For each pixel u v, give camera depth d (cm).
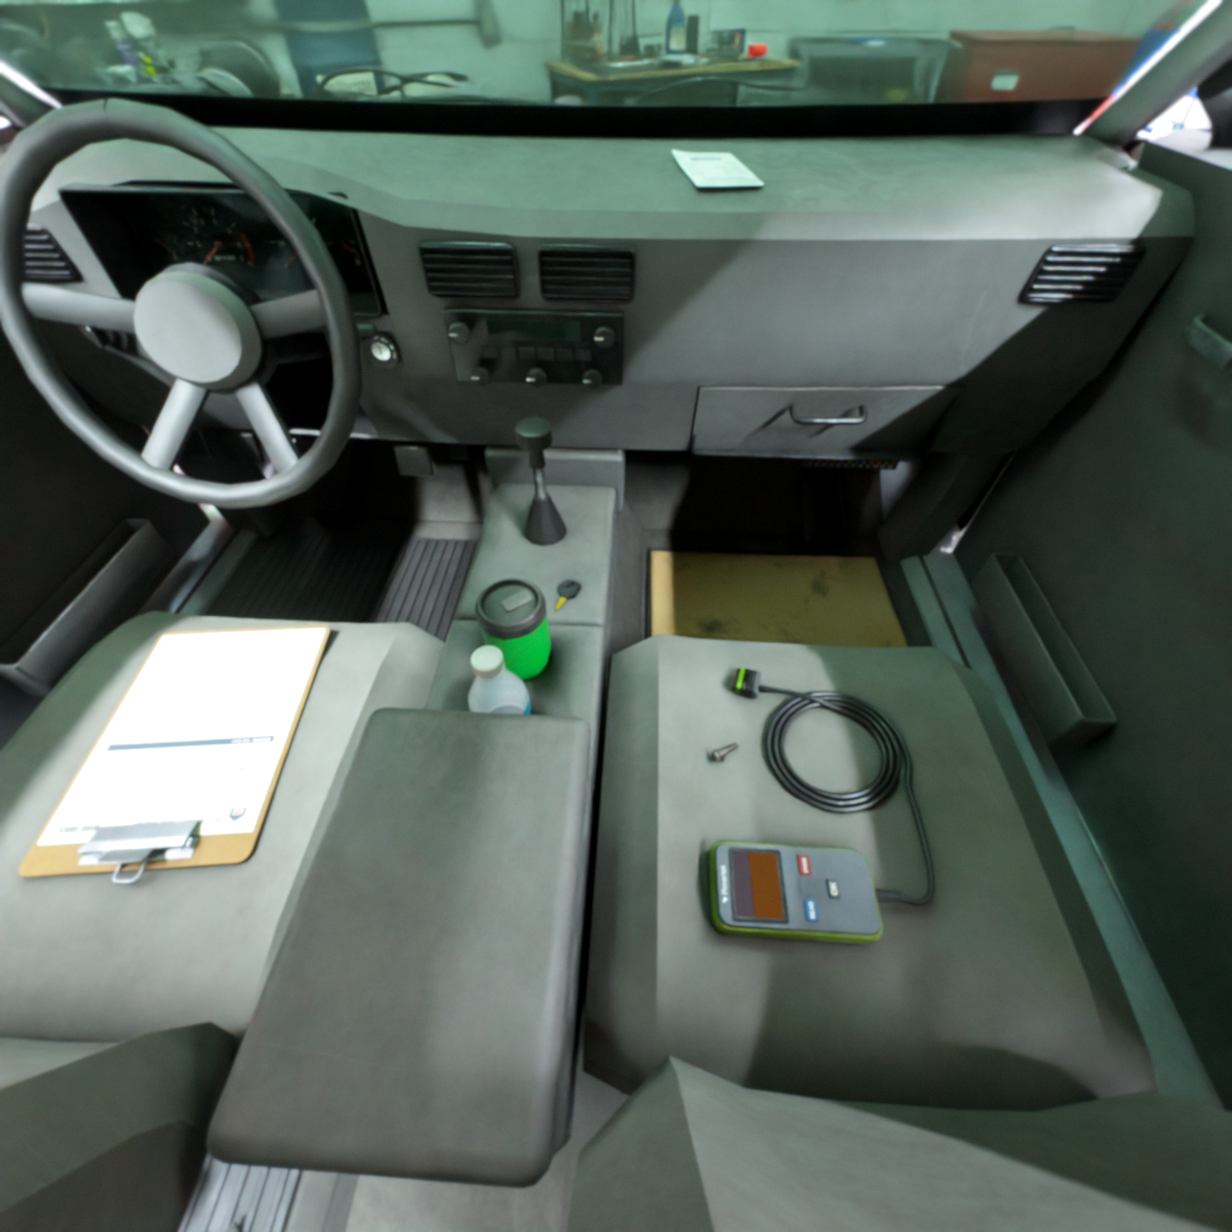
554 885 43.5
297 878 55.8
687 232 64.3
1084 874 79.8
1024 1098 47.8
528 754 50.7
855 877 54.8
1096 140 78.0
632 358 75.8
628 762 66.1
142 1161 32.5
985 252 65.7
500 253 66.2
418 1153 33.9
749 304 70.2
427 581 122.1
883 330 72.7
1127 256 65.9
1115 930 75.2
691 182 67.2
